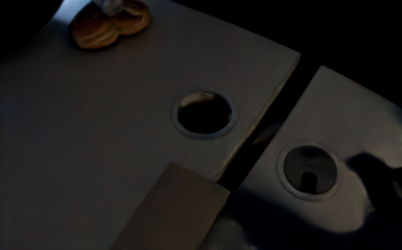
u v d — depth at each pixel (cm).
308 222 40.6
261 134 121.8
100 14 55.5
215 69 54.4
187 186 42.5
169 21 61.7
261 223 40.8
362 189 42.9
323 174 44.3
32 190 42.4
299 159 45.7
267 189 43.4
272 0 188.5
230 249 39.0
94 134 47.5
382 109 50.7
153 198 41.6
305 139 47.5
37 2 51.8
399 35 174.3
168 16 62.7
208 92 51.8
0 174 43.6
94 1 55.1
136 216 40.4
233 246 39.2
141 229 39.3
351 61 89.5
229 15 125.8
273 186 43.6
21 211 40.5
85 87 52.7
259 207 42.0
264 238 39.7
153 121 48.7
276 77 53.4
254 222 40.9
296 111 50.5
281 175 44.3
